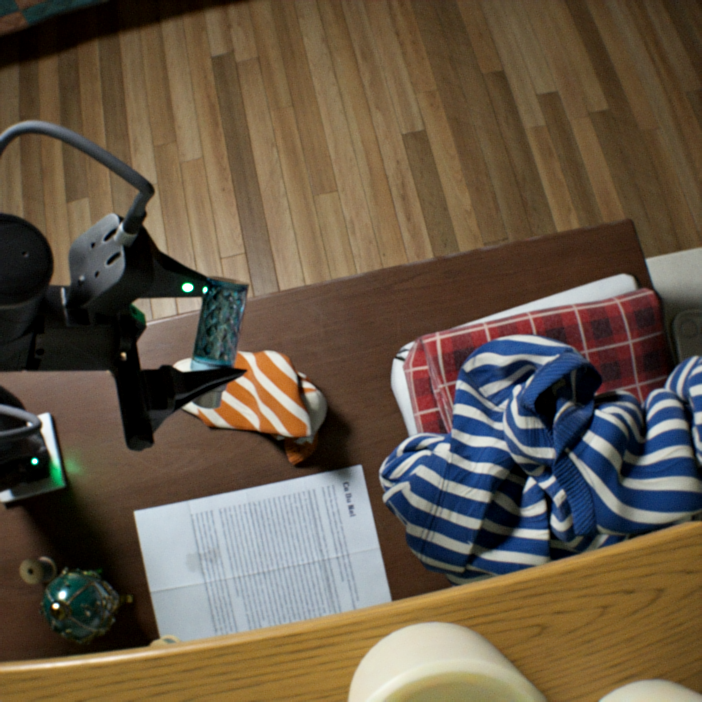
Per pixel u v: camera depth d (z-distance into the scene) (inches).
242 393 31.48
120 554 30.38
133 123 71.76
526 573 13.43
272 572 30.15
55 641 29.60
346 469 30.96
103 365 19.85
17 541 30.52
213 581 30.10
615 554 13.38
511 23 73.40
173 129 71.49
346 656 13.10
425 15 73.68
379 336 32.08
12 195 70.52
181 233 69.20
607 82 71.82
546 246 32.77
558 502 23.96
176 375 19.85
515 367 26.90
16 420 26.89
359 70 72.40
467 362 27.58
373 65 72.48
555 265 32.58
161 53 73.41
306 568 30.16
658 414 24.23
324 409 30.36
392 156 70.36
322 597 29.91
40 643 29.58
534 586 13.29
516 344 26.50
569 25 73.30
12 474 26.49
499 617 13.19
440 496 25.28
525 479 25.99
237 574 30.15
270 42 73.31
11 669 13.08
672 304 36.59
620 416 23.71
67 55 73.82
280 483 30.89
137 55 73.46
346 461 31.04
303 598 29.91
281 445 31.22
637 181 69.52
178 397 19.82
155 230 69.32
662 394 24.99
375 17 73.72
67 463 31.20
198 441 31.31
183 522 30.62
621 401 24.81
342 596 29.90
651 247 68.13
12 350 17.69
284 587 30.02
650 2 74.04
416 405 29.53
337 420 31.39
